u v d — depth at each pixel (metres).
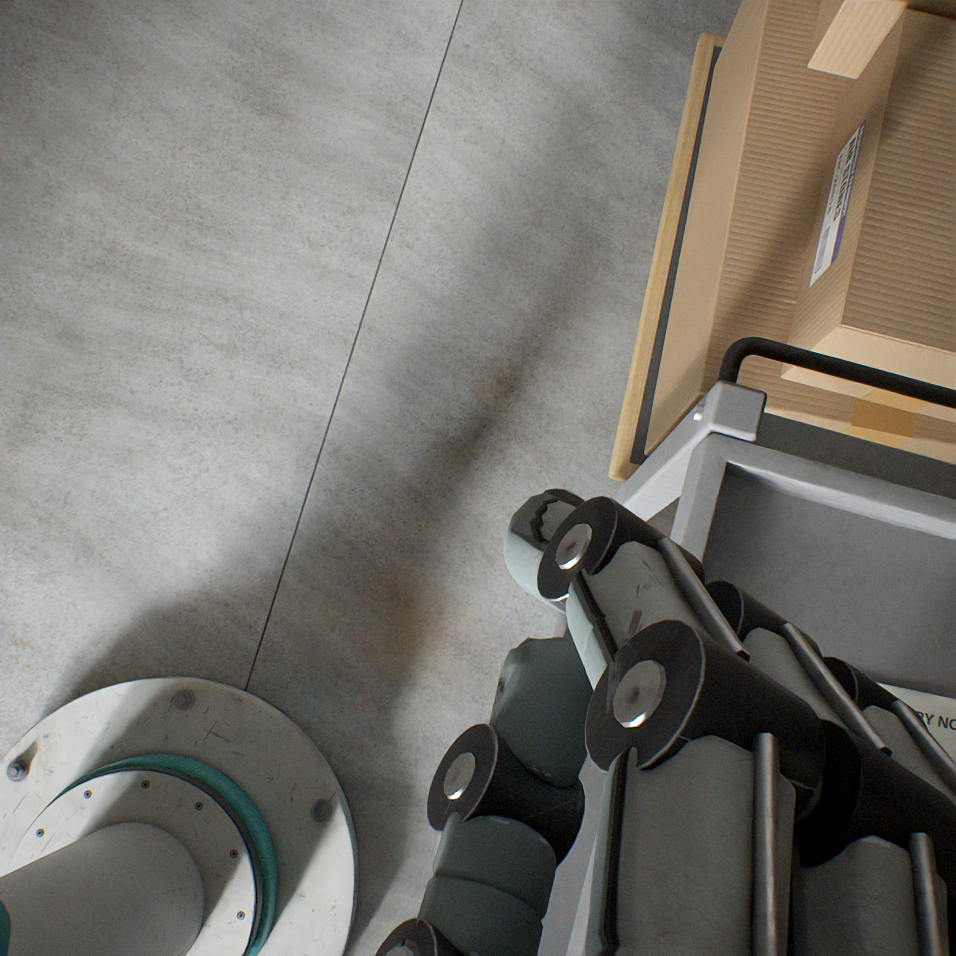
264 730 1.262
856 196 0.846
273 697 1.317
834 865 0.088
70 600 1.339
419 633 1.331
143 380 1.392
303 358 1.397
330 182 1.442
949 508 0.486
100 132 1.456
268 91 1.467
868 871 0.087
